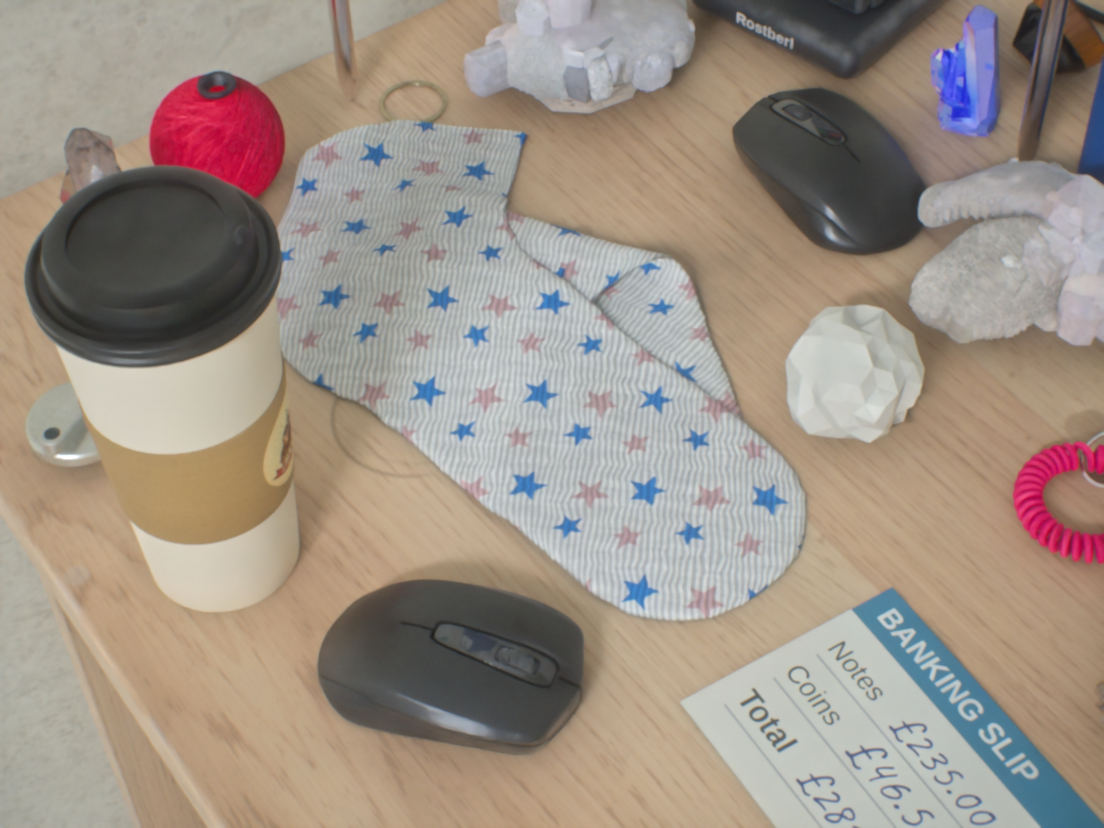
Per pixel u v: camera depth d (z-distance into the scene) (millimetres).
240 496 684
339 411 800
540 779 685
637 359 805
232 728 702
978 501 761
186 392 632
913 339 783
